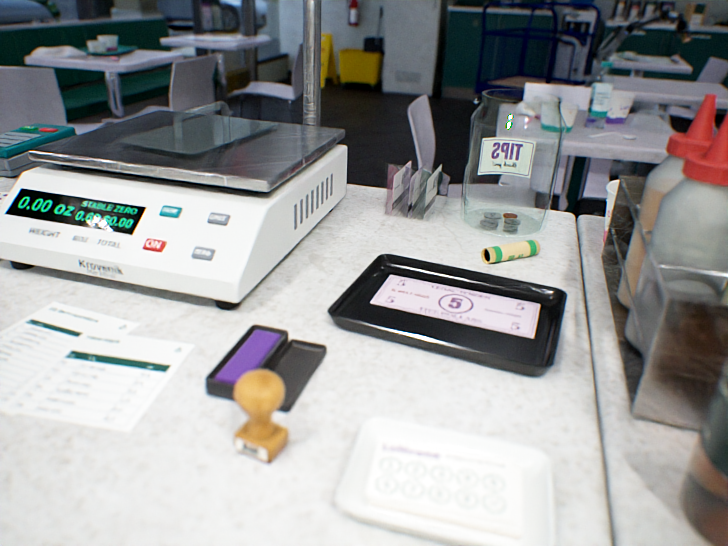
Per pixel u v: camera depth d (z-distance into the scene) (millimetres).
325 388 458
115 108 3233
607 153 1711
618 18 6093
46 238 583
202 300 574
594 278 651
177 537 332
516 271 660
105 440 398
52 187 616
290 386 454
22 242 584
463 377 477
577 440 416
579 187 2020
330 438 408
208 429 411
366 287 598
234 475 374
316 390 455
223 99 4337
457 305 575
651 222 533
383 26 7079
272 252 594
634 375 479
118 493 358
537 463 381
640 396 426
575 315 575
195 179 586
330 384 462
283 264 653
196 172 585
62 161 624
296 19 7340
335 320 526
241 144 686
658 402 424
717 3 6052
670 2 6053
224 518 344
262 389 362
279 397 367
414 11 6464
